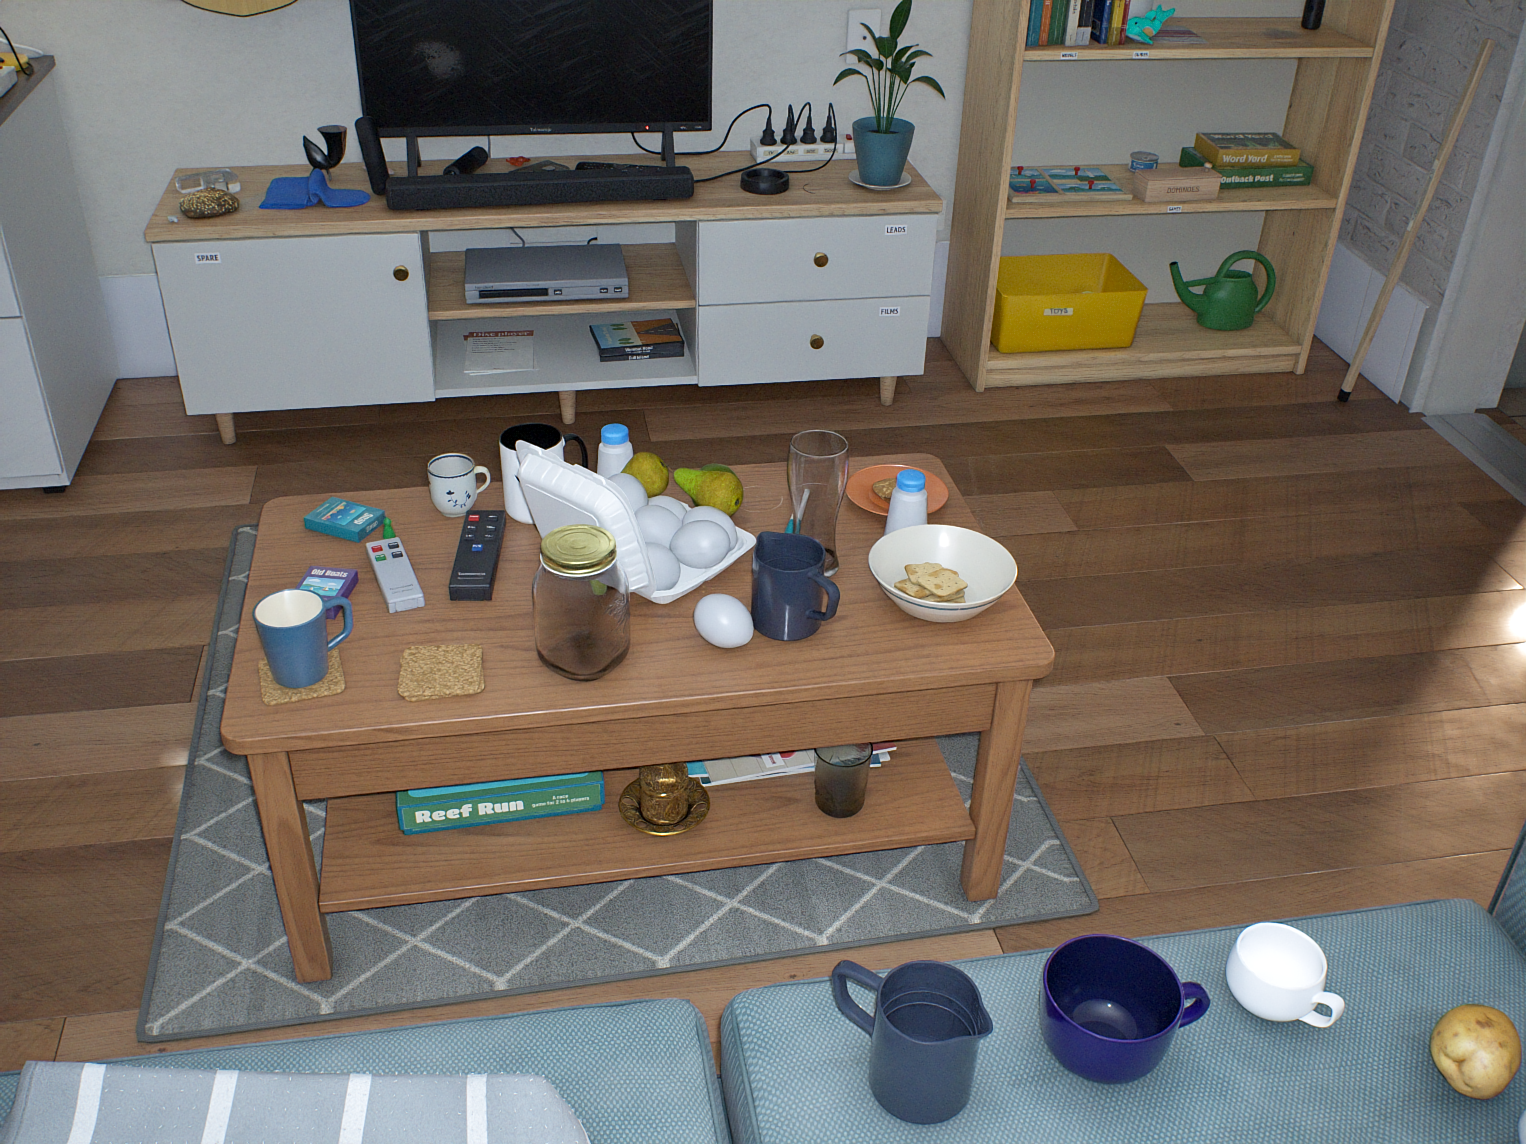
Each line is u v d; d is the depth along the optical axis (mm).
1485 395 3394
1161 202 3247
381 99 2963
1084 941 1294
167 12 2955
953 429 3246
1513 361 3466
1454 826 2192
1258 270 3678
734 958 1933
